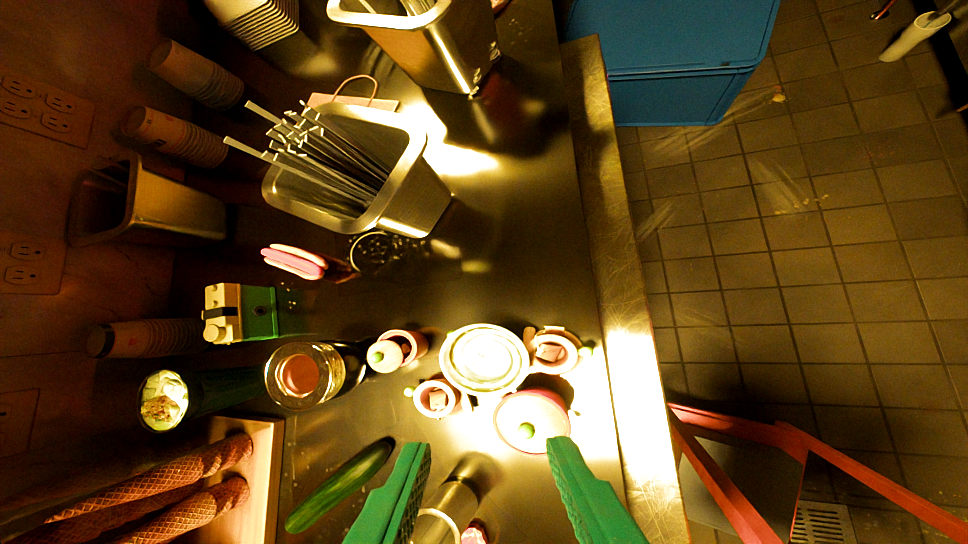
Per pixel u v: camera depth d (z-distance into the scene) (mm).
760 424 892
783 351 1007
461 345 351
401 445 406
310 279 464
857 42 1081
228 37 697
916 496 571
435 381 367
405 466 123
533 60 438
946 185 948
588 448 337
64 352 481
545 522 338
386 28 333
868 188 1006
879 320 947
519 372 322
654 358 380
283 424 468
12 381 433
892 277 953
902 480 878
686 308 1113
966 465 844
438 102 479
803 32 1138
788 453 851
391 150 371
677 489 352
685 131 1213
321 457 442
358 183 324
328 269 494
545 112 418
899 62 1034
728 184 1135
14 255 444
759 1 908
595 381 345
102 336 449
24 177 466
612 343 397
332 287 486
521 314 384
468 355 348
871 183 1006
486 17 381
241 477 456
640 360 384
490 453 369
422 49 376
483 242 416
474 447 376
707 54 930
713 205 1140
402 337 409
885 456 896
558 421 284
